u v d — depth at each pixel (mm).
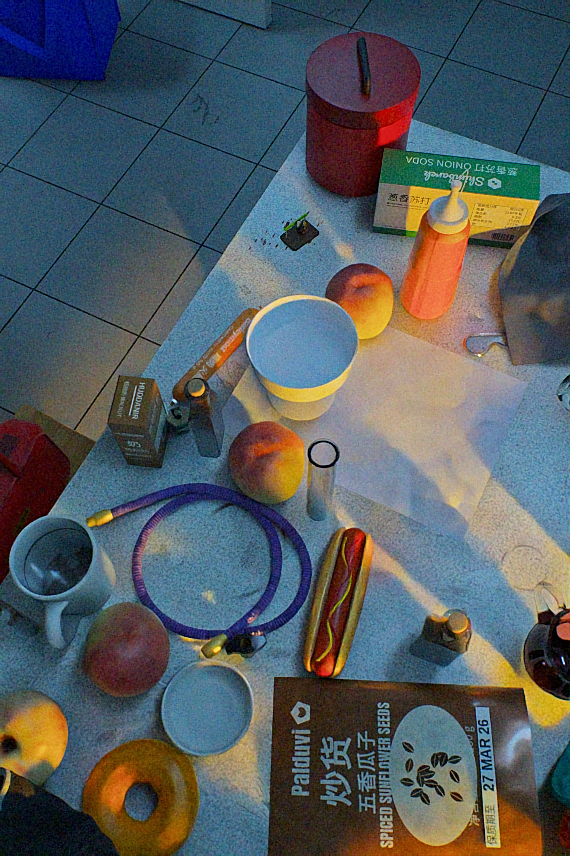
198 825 673
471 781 639
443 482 811
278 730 704
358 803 654
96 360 1746
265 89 2128
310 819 664
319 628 723
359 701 693
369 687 701
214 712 706
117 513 790
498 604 755
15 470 960
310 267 940
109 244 1894
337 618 720
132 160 2017
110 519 791
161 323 1789
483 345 887
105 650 665
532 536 785
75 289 1835
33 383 1722
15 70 2135
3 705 656
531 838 619
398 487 809
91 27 1998
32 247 1893
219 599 760
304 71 2158
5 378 1728
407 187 882
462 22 2240
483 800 632
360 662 732
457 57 2175
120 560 779
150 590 765
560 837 658
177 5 2291
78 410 1690
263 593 763
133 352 1754
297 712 708
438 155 900
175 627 738
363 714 685
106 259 1874
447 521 792
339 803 659
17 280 1849
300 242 951
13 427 996
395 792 650
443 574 769
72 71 2120
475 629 744
